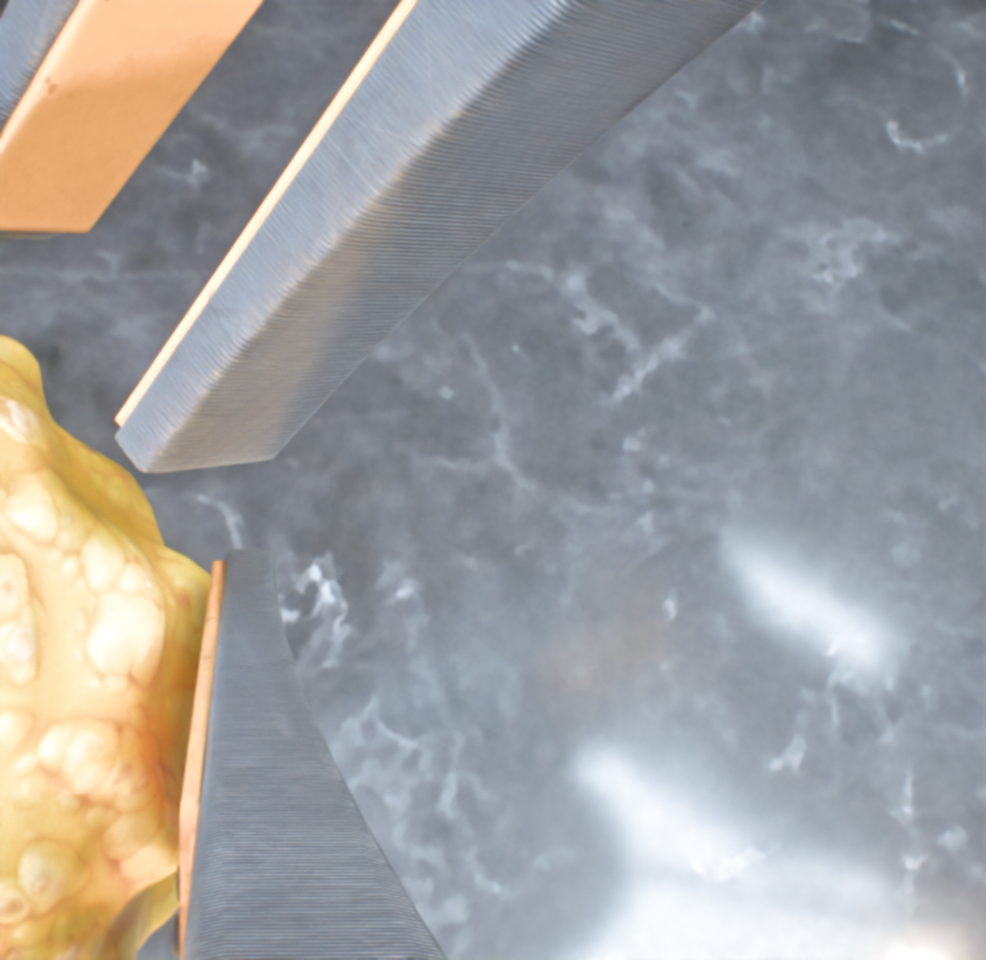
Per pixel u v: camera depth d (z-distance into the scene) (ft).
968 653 1.655
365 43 1.799
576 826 1.555
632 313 1.732
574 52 0.433
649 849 1.556
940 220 1.812
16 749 0.504
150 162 1.723
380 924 0.358
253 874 0.374
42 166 0.515
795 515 1.681
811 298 1.762
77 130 0.514
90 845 0.523
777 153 1.815
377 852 0.386
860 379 1.738
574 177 1.776
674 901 1.543
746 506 1.678
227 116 1.751
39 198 0.524
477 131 0.441
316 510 1.624
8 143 0.499
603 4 0.420
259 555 0.548
